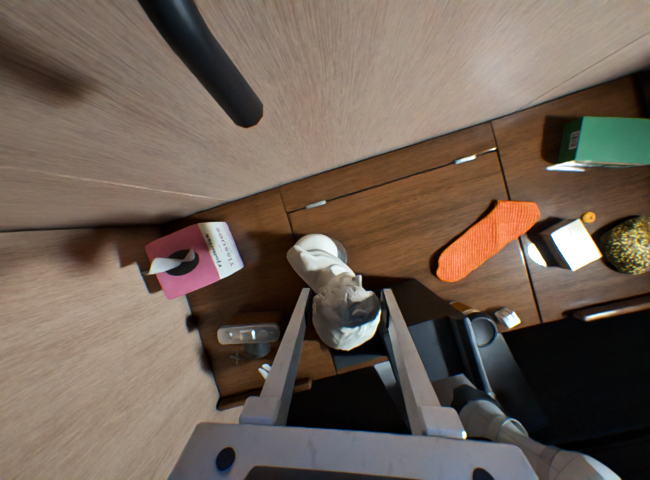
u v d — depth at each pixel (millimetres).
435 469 82
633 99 509
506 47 229
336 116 268
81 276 381
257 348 527
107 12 100
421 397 116
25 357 300
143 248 511
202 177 336
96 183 253
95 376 363
